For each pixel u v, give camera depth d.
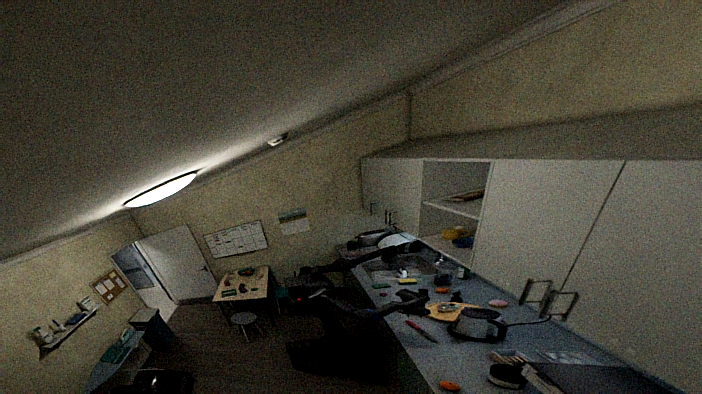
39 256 2.329
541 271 0.776
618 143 0.604
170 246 3.689
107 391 2.686
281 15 0.177
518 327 1.179
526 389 0.952
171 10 0.129
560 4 0.768
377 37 0.323
